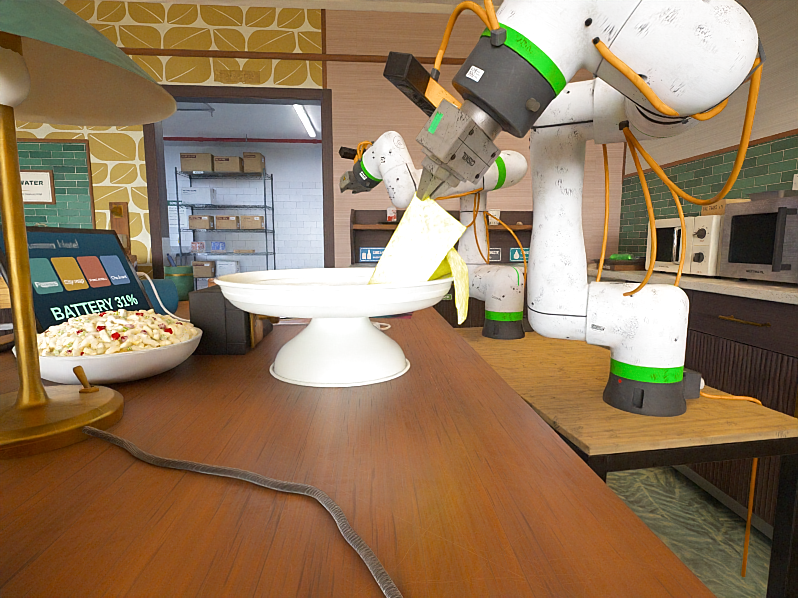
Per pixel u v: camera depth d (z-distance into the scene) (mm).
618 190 3551
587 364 1274
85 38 321
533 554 239
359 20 3269
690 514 1811
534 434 389
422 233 530
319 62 3287
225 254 7073
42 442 352
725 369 1764
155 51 3185
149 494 295
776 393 1546
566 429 829
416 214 531
